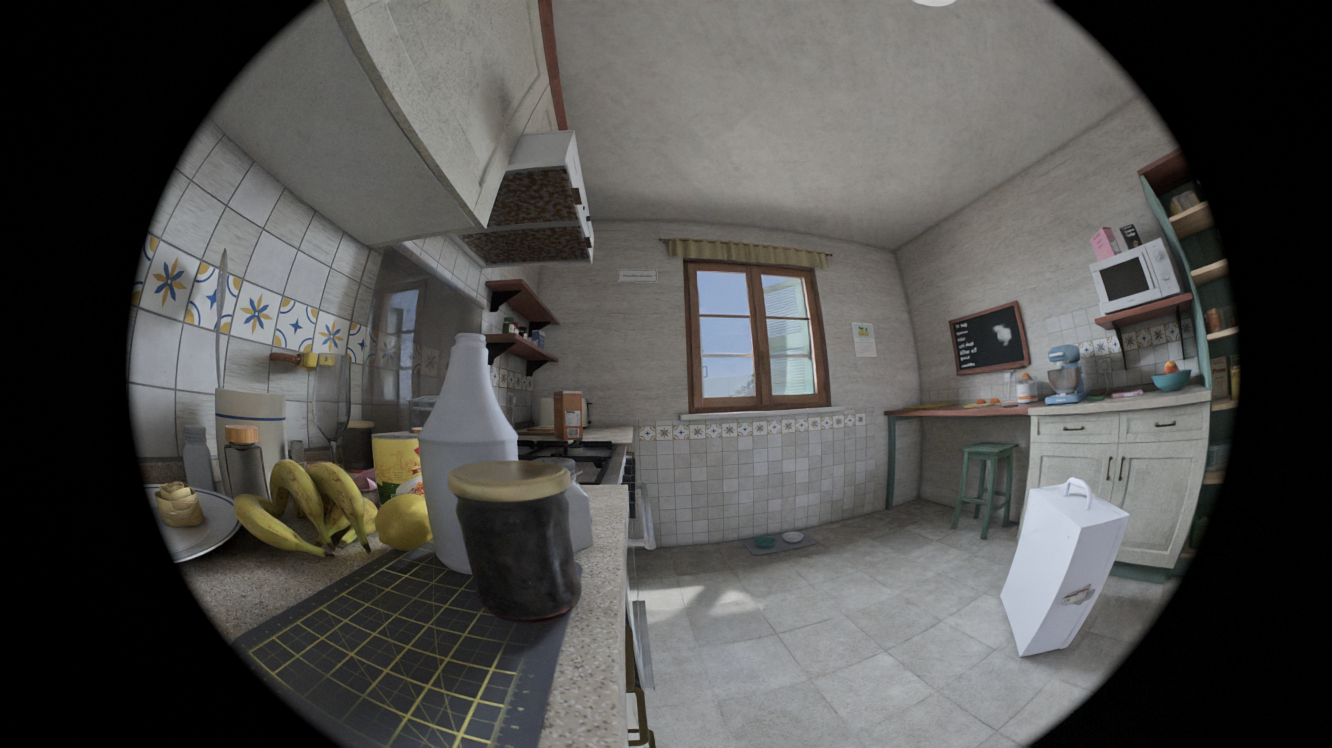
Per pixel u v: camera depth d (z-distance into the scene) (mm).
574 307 1921
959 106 715
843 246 2309
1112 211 436
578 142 1249
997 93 513
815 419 2027
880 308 2267
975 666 311
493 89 363
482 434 193
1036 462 864
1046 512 509
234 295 140
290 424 272
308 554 99
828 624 834
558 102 730
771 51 702
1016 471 1236
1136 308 370
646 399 1899
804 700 444
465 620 109
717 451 1903
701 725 386
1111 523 225
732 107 1057
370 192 309
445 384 202
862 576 1151
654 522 1779
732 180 1644
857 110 963
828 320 2167
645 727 144
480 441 188
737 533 1836
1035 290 1133
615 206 1891
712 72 845
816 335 2154
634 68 811
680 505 1818
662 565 1507
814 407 2101
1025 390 1146
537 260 1094
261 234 166
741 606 1064
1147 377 402
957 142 966
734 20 556
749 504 1877
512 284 1164
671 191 1757
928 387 2127
